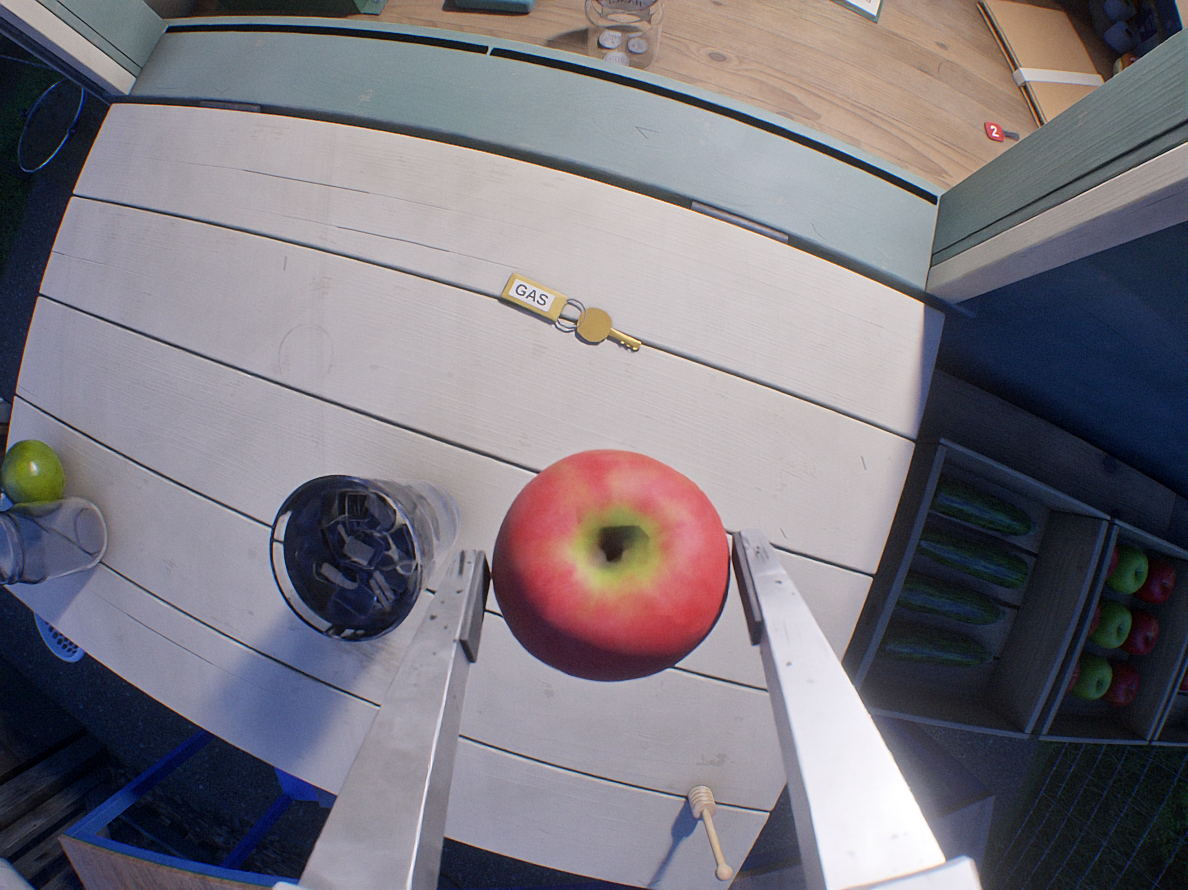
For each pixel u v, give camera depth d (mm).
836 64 522
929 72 522
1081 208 235
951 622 658
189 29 423
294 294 424
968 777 597
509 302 432
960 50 521
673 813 426
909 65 522
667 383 424
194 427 425
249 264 424
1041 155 277
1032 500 651
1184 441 508
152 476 425
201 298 424
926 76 522
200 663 426
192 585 426
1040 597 621
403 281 424
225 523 425
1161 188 171
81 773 1279
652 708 426
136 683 427
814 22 522
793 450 424
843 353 423
